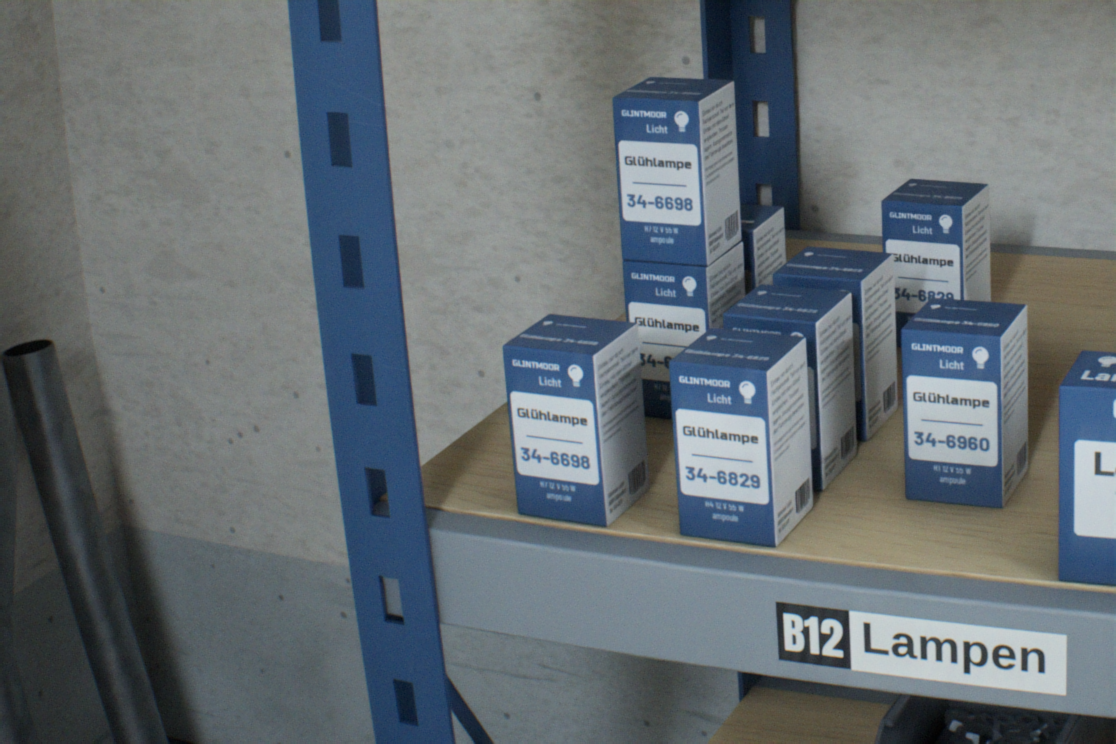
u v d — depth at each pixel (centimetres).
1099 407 77.8
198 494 149.3
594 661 141.2
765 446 82.8
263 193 140.8
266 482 146.8
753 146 126.6
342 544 145.8
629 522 86.5
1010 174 123.5
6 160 139.1
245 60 138.7
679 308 95.9
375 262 83.4
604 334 86.6
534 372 85.4
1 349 139.1
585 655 141.3
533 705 143.9
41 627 143.0
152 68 141.5
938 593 79.7
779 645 82.1
